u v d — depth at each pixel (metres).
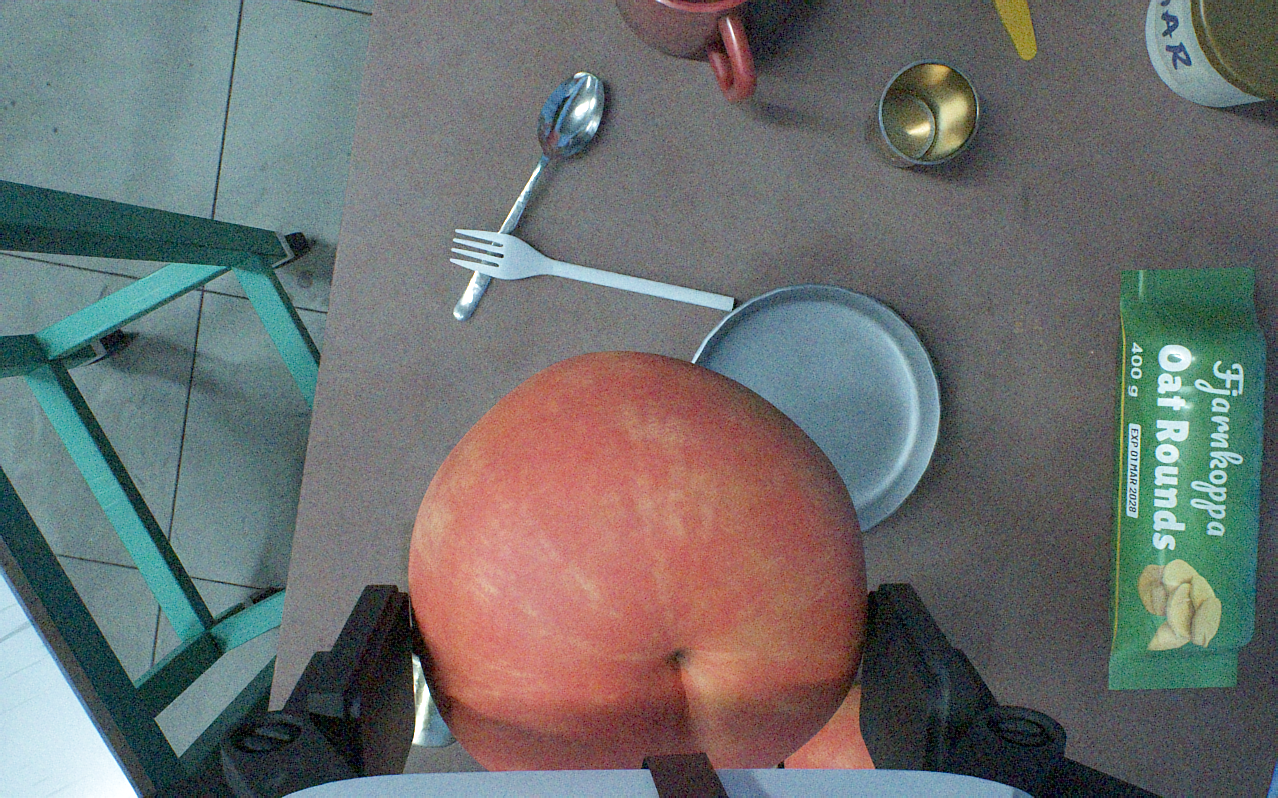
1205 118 0.527
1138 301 0.507
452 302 0.526
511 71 0.513
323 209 1.395
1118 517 0.518
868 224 0.528
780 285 0.530
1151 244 0.534
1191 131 0.528
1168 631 0.496
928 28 0.517
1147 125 0.527
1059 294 0.535
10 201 0.721
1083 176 0.529
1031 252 0.532
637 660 0.159
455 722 0.170
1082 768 0.146
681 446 0.162
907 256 0.531
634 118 0.518
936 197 0.527
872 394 0.530
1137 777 0.569
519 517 0.159
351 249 0.521
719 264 0.528
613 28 0.512
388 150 0.516
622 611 0.156
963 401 0.541
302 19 1.365
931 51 0.519
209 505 1.438
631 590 0.156
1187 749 0.568
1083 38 0.520
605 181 0.521
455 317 0.524
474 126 0.516
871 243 0.529
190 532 1.442
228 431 1.427
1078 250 0.533
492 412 0.181
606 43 0.513
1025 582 0.553
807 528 0.166
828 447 0.533
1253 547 0.491
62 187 1.381
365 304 0.525
